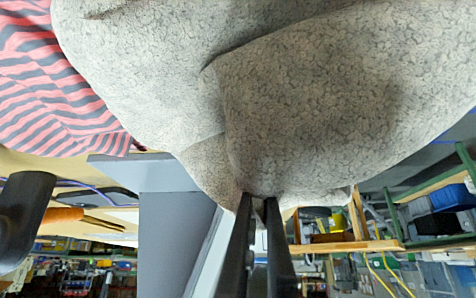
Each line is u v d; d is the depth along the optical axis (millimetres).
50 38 132
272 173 98
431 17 80
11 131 205
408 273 6744
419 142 89
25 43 122
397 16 83
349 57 84
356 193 2683
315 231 6104
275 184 103
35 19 127
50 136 221
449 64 79
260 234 532
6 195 324
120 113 131
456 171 2195
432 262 5303
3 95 186
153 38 86
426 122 84
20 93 184
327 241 2486
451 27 78
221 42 106
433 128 86
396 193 3650
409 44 80
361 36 84
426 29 79
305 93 88
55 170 339
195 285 232
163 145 168
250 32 109
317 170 97
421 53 79
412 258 2850
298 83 88
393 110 84
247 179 105
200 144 166
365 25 85
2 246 280
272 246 67
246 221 83
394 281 6874
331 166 94
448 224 2659
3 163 316
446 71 79
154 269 340
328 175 97
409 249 2770
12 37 120
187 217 372
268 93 91
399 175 2927
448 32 78
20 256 298
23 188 326
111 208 562
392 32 82
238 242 67
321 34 88
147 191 393
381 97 84
